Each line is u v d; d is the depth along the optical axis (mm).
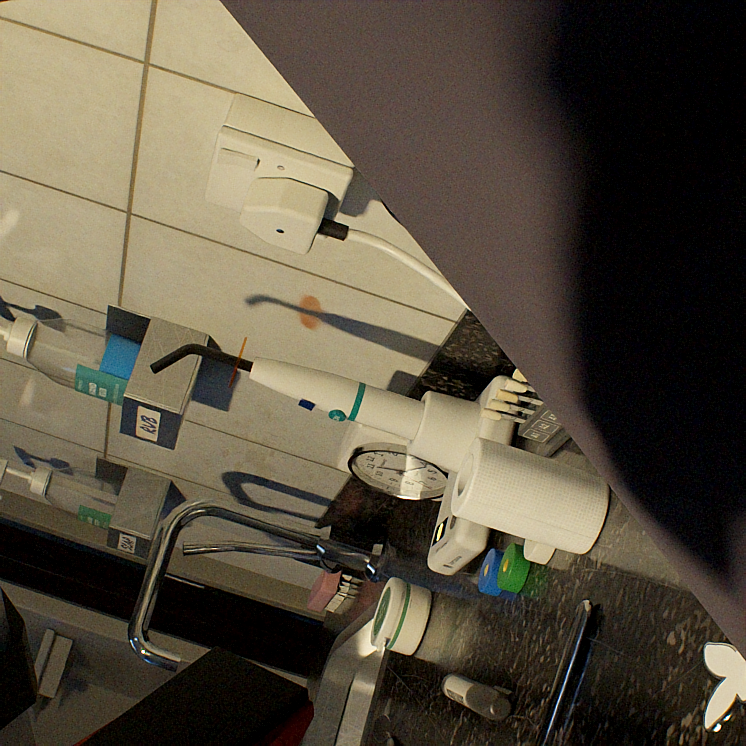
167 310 1121
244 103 801
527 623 764
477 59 176
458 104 181
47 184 972
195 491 1564
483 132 178
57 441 1533
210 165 890
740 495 157
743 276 150
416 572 1160
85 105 860
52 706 3048
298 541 1377
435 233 202
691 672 508
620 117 160
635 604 598
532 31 168
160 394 1113
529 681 720
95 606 2653
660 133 156
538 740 650
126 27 771
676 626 541
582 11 163
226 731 144
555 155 168
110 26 773
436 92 184
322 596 1546
